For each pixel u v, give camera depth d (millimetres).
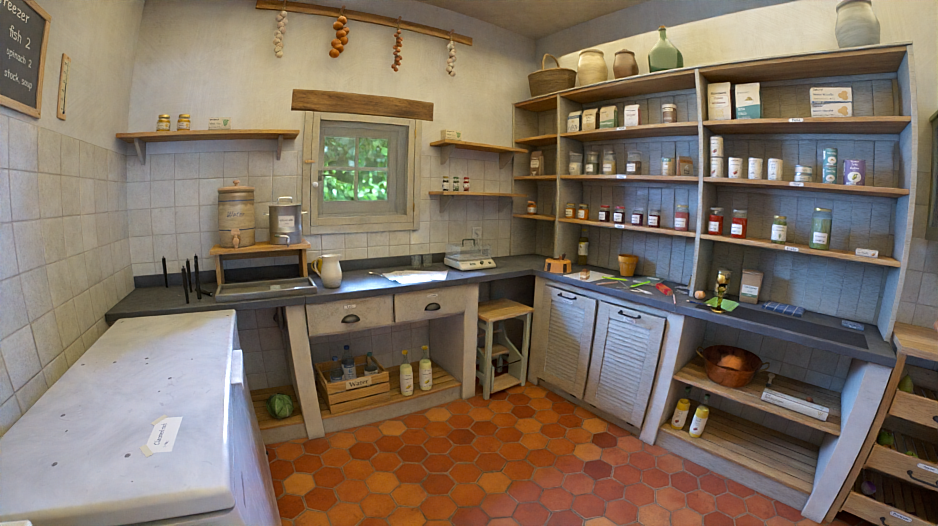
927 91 699
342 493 1310
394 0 2060
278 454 1496
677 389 1658
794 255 1331
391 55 2132
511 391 2364
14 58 427
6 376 419
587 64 2106
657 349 1618
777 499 1006
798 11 1101
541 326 2349
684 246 1912
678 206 1717
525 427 1927
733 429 1453
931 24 619
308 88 1874
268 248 1642
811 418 968
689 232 1661
